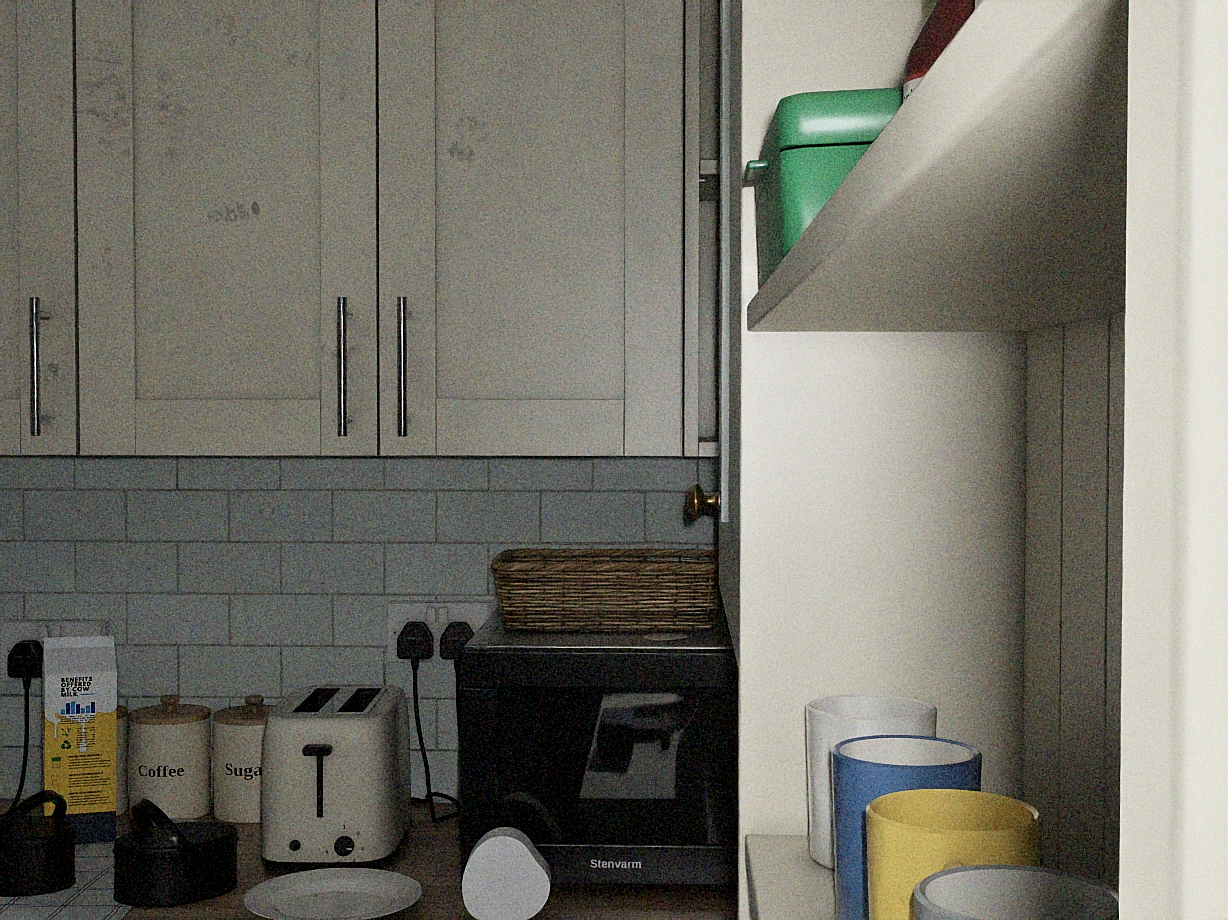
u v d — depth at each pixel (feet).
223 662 7.600
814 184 2.506
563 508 7.523
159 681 7.614
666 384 6.433
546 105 6.441
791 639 3.436
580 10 6.425
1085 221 1.288
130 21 6.461
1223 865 0.445
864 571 3.426
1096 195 1.124
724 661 6.101
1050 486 3.172
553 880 6.149
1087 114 0.804
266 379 6.514
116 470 7.589
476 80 6.447
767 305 2.645
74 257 6.502
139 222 6.512
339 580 7.569
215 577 7.589
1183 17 0.441
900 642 3.428
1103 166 0.984
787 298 2.280
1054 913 2.105
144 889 6.002
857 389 3.414
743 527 3.432
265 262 6.499
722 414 5.104
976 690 3.426
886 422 3.414
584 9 6.424
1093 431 2.846
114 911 5.952
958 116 0.859
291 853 6.406
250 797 7.186
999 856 2.301
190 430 6.505
